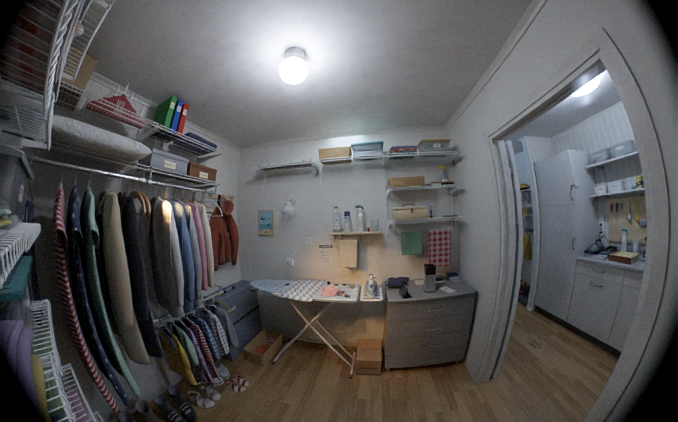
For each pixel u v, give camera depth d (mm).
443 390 831
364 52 851
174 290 715
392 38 734
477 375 798
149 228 865
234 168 2105
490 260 1045
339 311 1752
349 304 1742
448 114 1464
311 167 1990
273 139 2022
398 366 1162
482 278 1120
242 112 1385
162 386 608
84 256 346
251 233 2052
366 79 1092
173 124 951
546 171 1368
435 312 1180
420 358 1136
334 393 993
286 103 1341
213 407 653
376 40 758
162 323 887
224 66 839
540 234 1486
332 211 1890
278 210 2012
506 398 495
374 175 1846
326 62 931
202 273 941
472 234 1347
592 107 633
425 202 1714
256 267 1994
